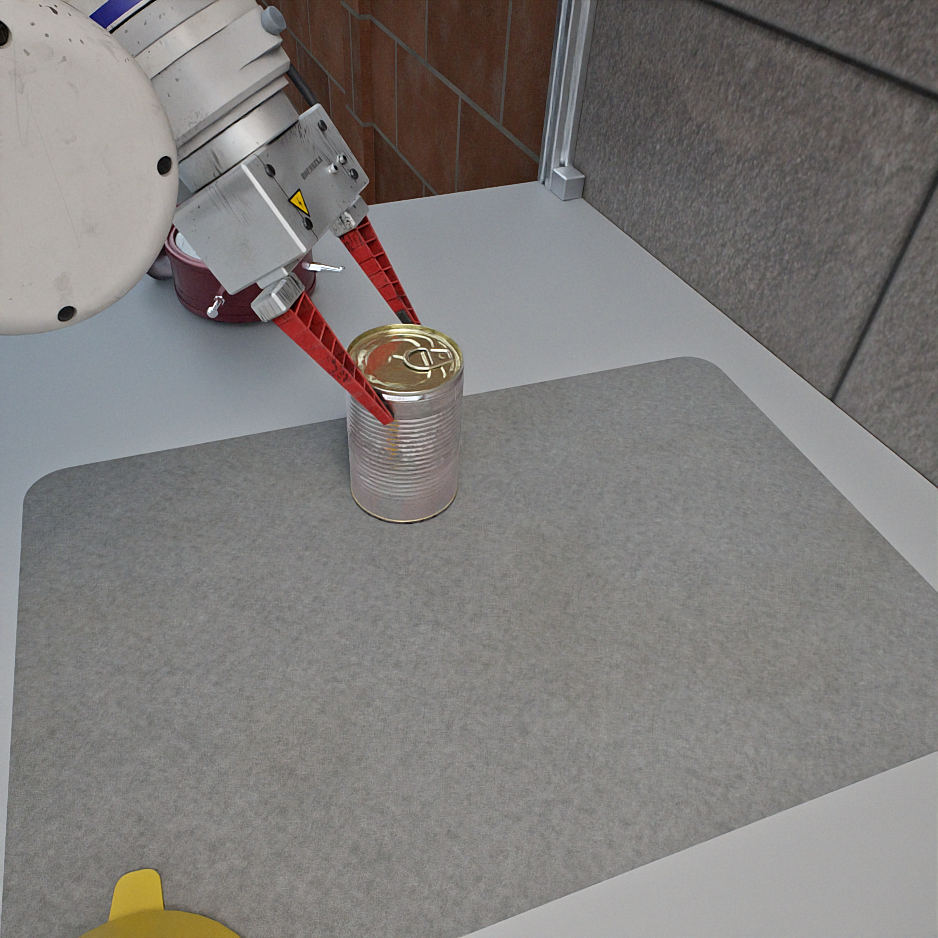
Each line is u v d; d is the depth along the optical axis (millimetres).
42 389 611
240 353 660
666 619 484
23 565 485
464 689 440
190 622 462
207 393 619
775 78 629
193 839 374
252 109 384
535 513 543
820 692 453
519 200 906
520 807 394
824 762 421
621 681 450
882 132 558
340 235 481
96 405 601
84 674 434
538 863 375
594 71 840
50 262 239
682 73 722
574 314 735
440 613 477
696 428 620
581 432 608
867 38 550
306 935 348
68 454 561
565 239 843
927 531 555
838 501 569
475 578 498
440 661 453
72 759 399
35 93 213
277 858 370
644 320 735
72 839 371
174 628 458
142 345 660
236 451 570
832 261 624
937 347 561
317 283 748
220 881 361
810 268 645
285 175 394
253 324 692
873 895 376
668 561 518
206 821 380
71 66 216
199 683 434
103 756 401
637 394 648
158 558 495
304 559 501
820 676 460
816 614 493
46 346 651
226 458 564
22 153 218
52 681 429
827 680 459
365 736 417
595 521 540
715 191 722
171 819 380
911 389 589
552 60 853
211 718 419
